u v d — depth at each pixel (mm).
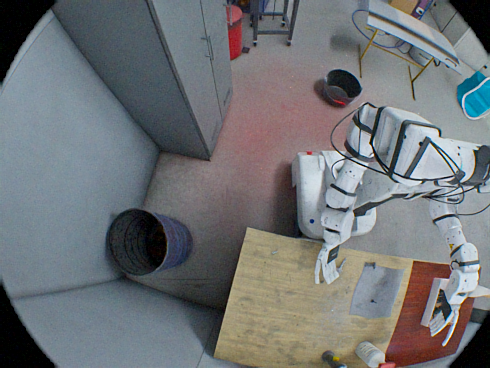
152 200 1819
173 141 1628
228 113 2001
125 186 1470
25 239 620
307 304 871
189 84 979
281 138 1956
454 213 657
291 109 2022
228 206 1821
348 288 886
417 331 818
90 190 1087
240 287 886
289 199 1842
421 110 2091
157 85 935
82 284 1066
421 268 899
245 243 927
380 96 2099
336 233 796
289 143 1947
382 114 506
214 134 1693
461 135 2053
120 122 1226
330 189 802
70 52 646
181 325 1128
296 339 833
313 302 873
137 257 1448
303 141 1954
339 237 782
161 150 1916
